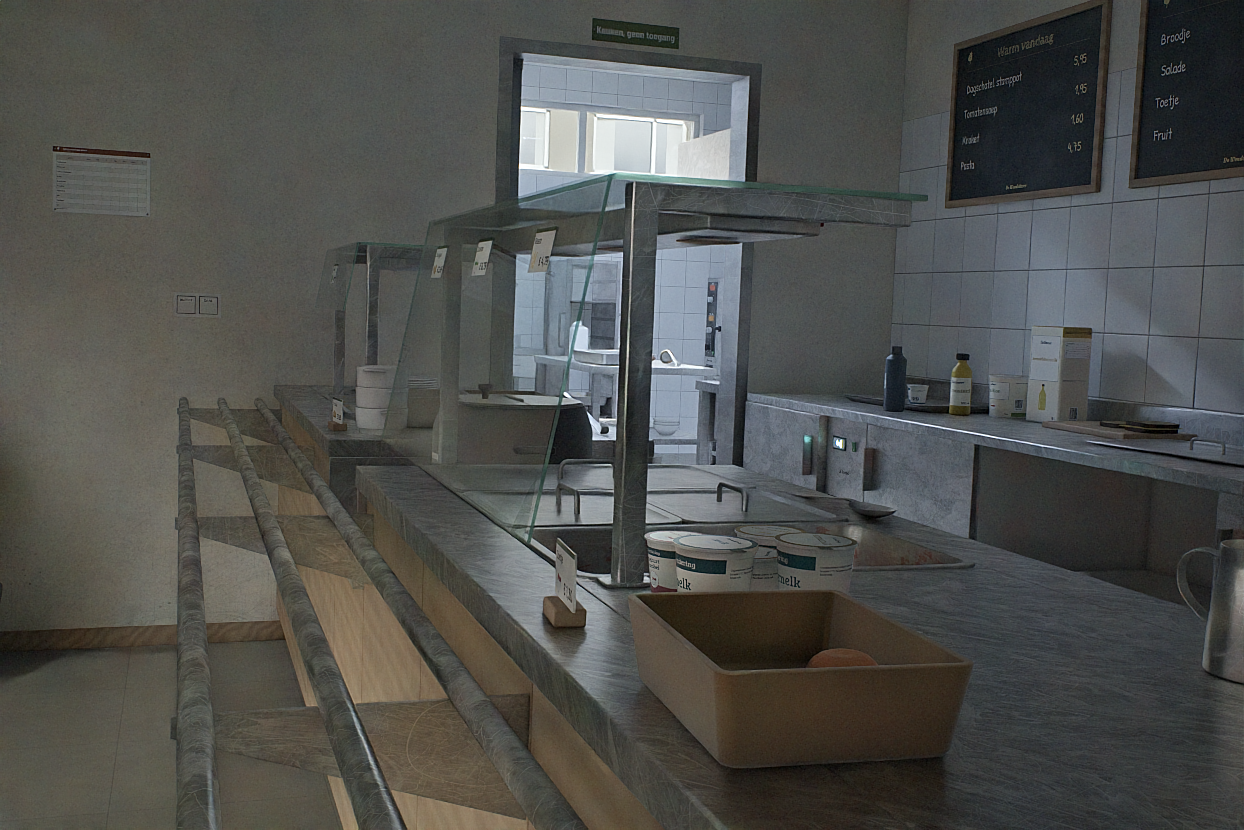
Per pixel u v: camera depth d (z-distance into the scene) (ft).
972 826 2.596
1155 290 12.593
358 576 7.548
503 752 3.395
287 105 14.570
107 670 13.589
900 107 17.027
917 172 16.683
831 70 16.664
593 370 22.356
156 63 14.098
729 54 16.201
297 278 14.771
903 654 3.242
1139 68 12.736
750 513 6.500
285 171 14.626
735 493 7.197
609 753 3.197
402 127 14.997
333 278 12.077
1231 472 9.309
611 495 6.919
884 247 17.133
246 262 14.578
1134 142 12.793
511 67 15.317
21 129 13.733
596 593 4.579
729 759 2.848
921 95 16.618
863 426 13.857
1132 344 12.888
